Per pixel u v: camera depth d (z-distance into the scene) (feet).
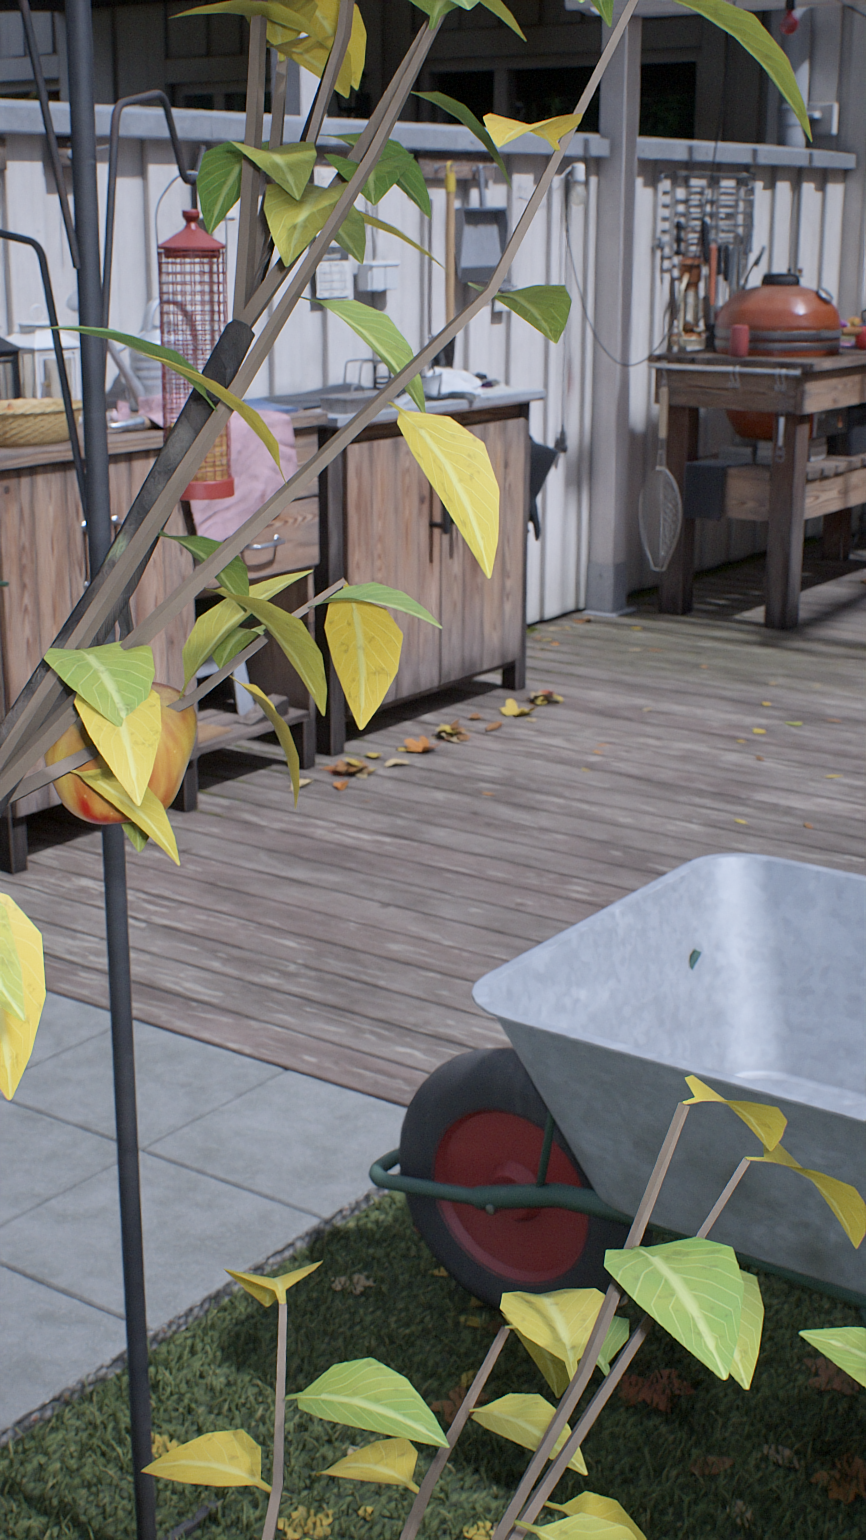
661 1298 1.976
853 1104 7.933
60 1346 8.002
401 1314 8.422
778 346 21.295
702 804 15.307
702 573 24.930
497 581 18.149
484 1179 8.290
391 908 13.027
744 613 22.494
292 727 16.159
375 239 18.133
